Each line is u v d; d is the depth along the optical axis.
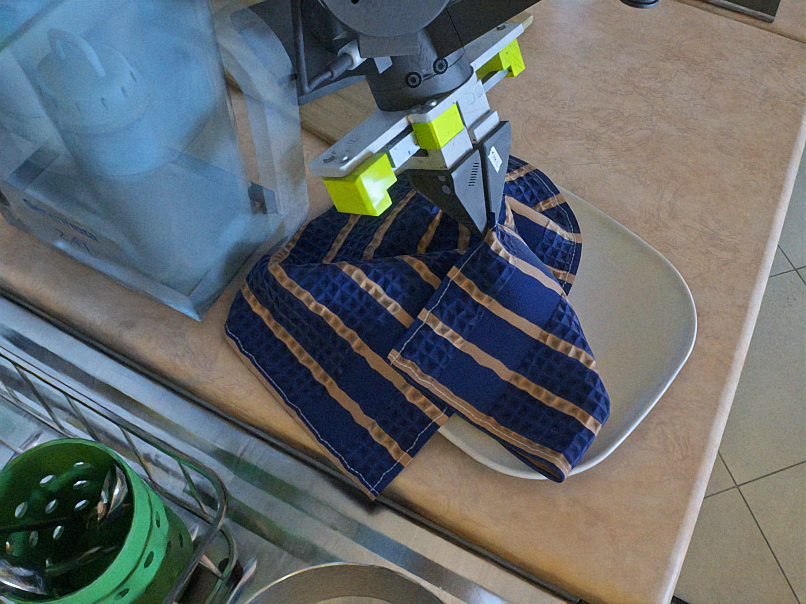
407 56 0.340
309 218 0.502
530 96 0.571
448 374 0.409
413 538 0.413
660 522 0.389
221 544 0.423
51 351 0.478
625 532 0.386
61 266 0.479
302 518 0.426
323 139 0.544
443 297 0.423
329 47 0.567
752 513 1.281
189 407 0.456
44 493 0.350
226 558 0.401
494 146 0.386
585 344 0.410
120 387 0.463
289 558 0.419
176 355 0.444
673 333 0.440
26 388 0.474
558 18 0.626
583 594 0.385
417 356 0.413
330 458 0.409
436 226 0.469
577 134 0.548
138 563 0.315
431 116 0.344
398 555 0.412
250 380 0.435
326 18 0.544
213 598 0.386
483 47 0.394
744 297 0.469
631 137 0.547
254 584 0.410
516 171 0.500
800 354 1.459
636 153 0.538
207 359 0.442
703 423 0.421
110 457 0.330
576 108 0.564
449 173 0.365
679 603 1.188
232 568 0.395
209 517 0.409
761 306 1.522
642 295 0.458
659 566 0.376
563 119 0.557
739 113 0.563
